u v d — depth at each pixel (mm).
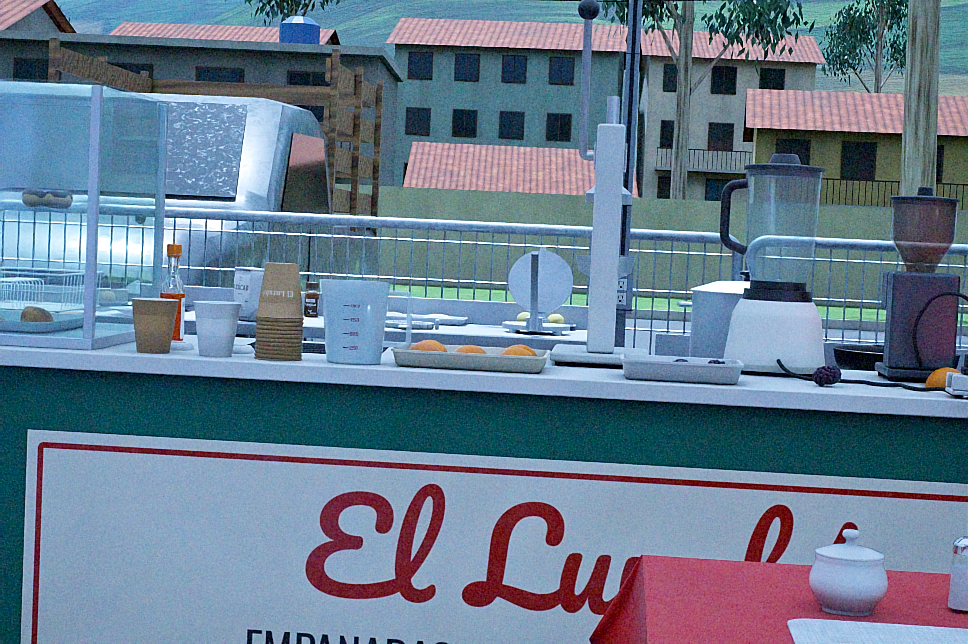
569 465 2874
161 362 2894
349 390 2900
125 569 2946
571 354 3097
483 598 2897
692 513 2861
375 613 2914
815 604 2002
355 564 2913
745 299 3141
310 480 2912
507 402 2879
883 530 2836
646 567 2177
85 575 2953
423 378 2858
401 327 4638
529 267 4942
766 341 3090
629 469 2866
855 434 2834
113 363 2901
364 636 2918
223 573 2932
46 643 2965
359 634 2918
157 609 2945
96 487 2943
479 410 2884
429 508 2897
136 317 2948
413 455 2895
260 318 2926
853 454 2836
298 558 2920
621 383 2832
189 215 5352
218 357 2934
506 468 2883
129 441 2934
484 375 2850
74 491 2947
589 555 2879
